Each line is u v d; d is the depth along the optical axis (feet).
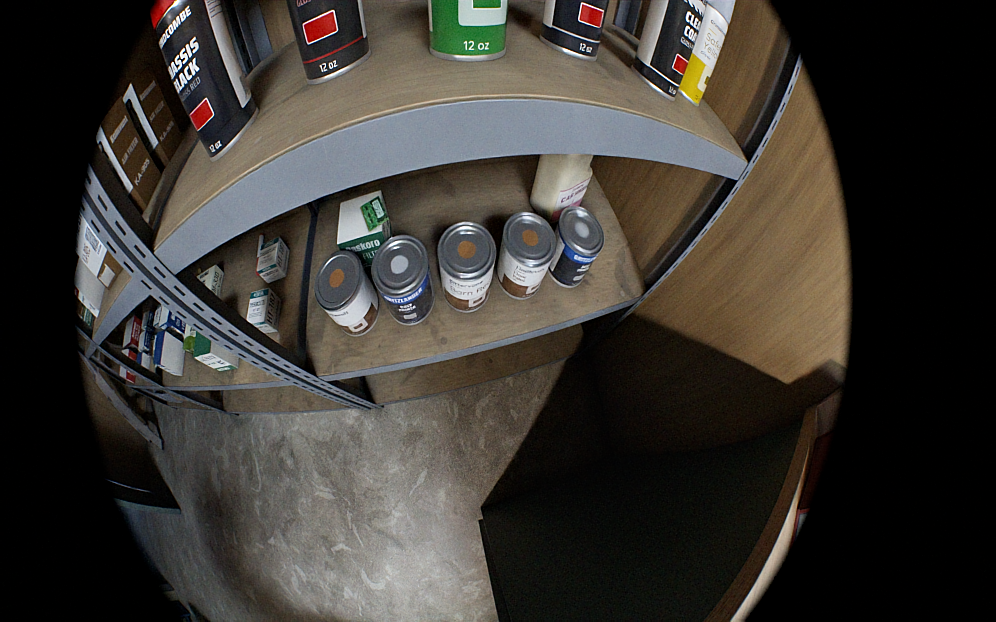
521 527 1.699
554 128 0.494
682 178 1.332
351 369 1.590
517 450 2.896
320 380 1.609
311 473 2.651
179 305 0.539
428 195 2.169
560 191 1.735
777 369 0.539
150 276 0.362
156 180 0.509
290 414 2.952
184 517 1.512
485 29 0.431
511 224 1.560
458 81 0.445
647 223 1.879
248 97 0.425
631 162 1.907
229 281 1.852
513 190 2.200
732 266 0.976
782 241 0.490
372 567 2.189
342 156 0.441
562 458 2.823
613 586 0.570
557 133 0.506
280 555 1.992
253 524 2.102
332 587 1.943
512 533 1.632
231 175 0.373
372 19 0.833
